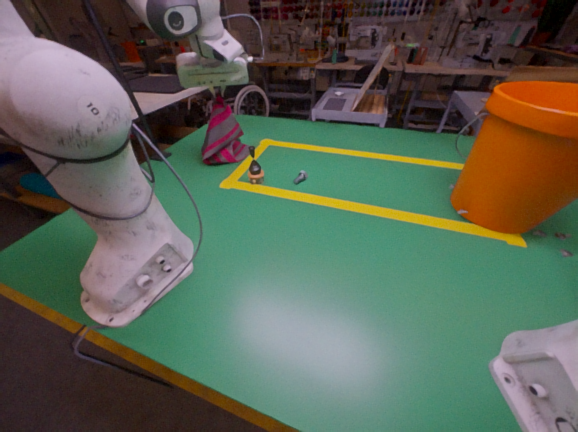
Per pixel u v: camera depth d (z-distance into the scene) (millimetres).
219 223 553
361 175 697
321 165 752
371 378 307
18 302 1255
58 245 513
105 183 285
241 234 522
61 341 1092
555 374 247
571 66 2641
